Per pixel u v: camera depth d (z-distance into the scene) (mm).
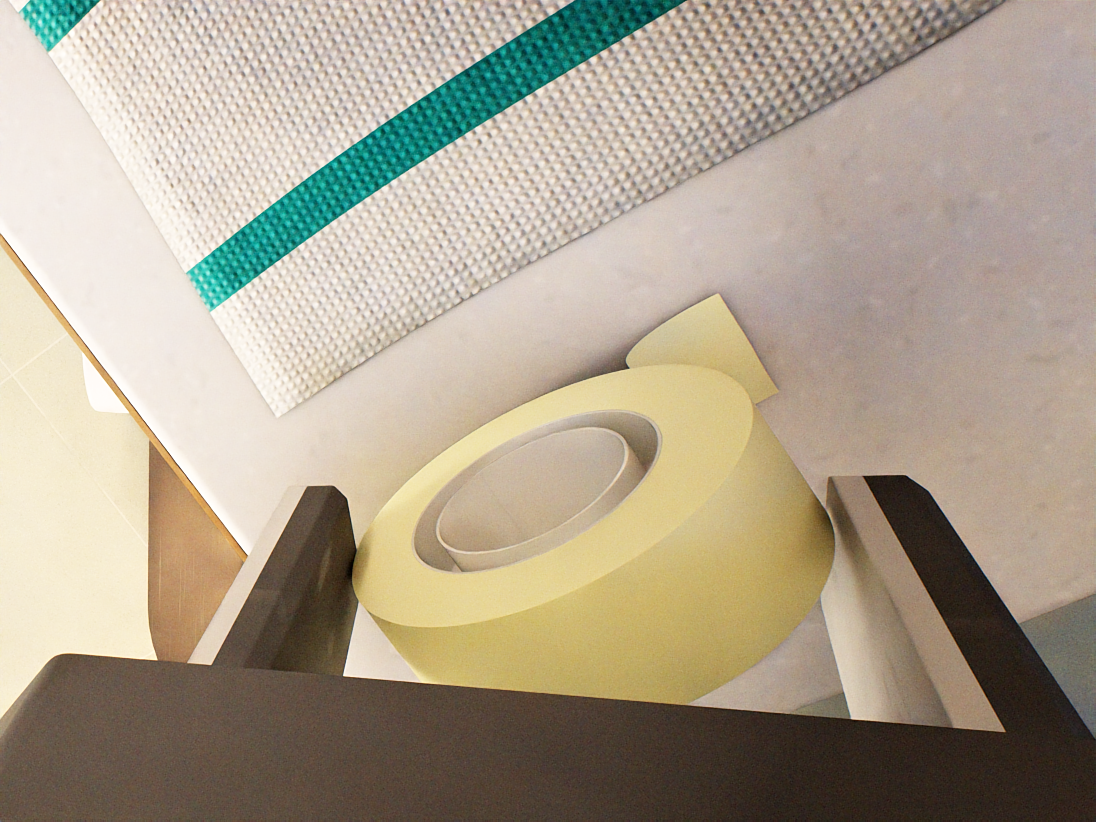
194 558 981
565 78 135
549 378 151
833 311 138
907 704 89
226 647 113
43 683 98
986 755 63
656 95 133
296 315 156
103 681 96
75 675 98
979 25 123
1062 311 132
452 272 148
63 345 1114
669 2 129
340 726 81
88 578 1214
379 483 163
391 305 152
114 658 98
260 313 157
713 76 131
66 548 1207
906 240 133
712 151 134
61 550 1210
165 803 80
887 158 130
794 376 142
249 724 85
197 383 165
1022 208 129
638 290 143
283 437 164
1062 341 133
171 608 1008
